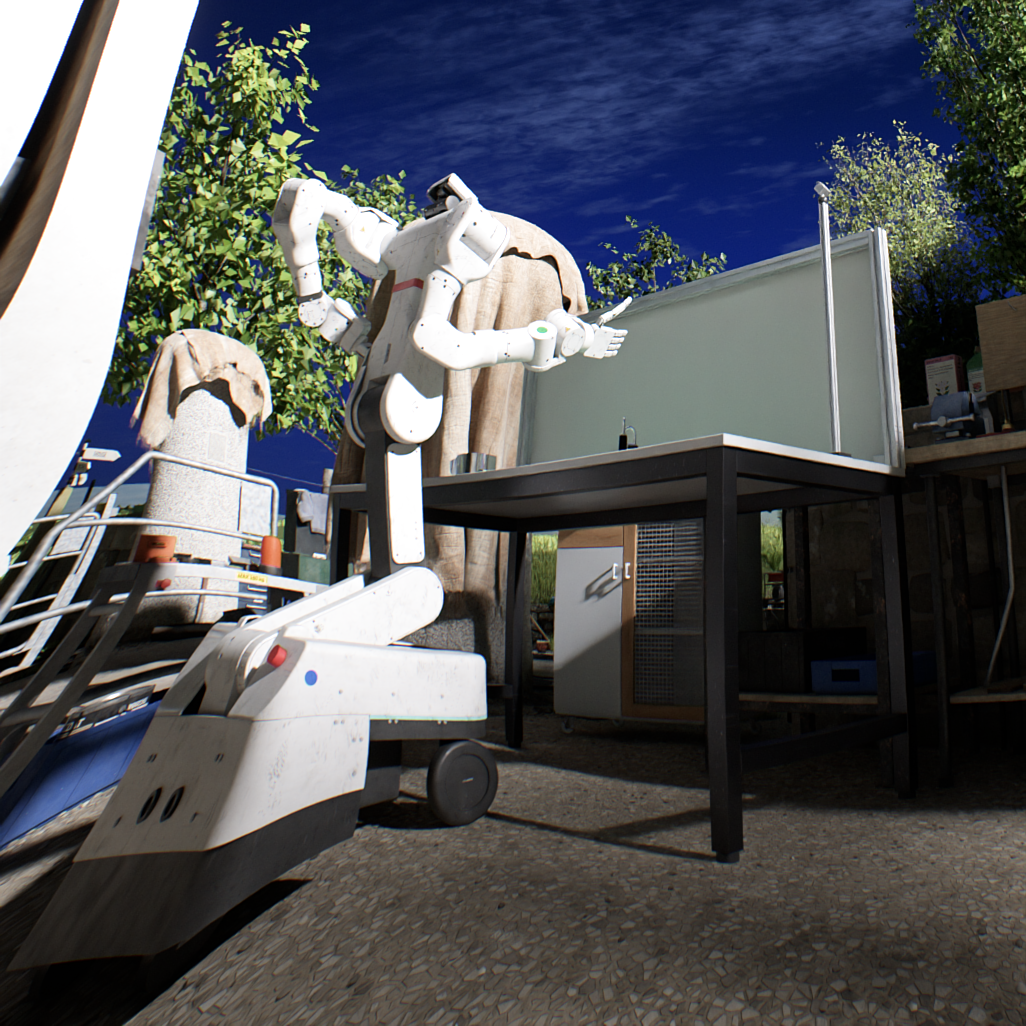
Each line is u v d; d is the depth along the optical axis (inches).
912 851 59.37
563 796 80.35
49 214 18.77
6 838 94.23
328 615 68.75
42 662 246.46
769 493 101.48
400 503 80.52
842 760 105.82
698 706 123.18
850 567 125.67
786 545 133.34
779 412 107.17
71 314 18.41
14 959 61.87
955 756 101.66
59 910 61.45
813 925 46.19
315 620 67.51
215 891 54.02
